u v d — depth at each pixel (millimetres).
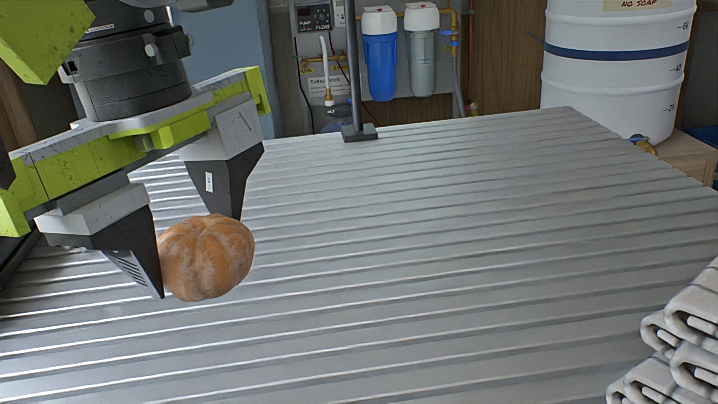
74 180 282
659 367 362
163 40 289
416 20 2016
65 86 2169
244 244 340
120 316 597
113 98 296
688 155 1964
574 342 518
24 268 700
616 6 1803
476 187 814
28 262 713
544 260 636
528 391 464
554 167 857
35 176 266
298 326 560
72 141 281
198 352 547
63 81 300
